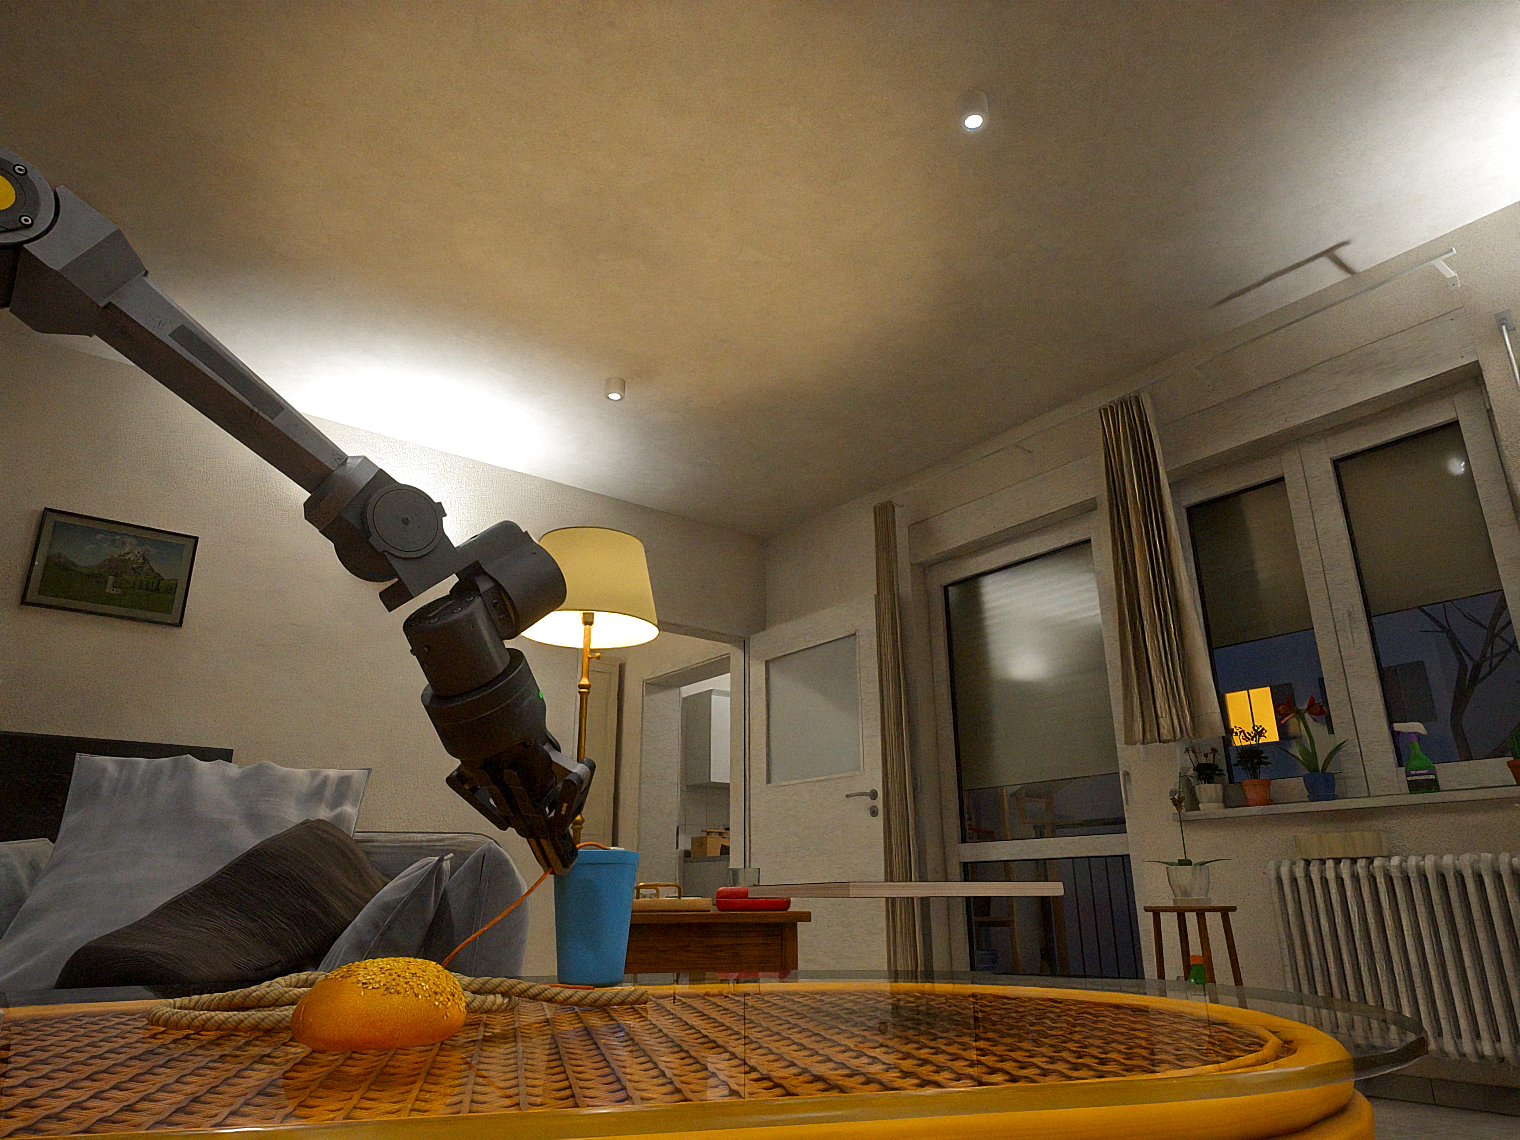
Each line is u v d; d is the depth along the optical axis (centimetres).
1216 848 346.7
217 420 60.9
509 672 66.5
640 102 271.3
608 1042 56.8
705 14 244.6
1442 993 275.7
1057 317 372.5
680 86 266.1
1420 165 296.4
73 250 53.6
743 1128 33.8
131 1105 39.3
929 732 472.4
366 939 139.5
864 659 484.6
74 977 140.0
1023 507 445.6
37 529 366.7
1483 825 287.0
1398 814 304.6
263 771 196.6
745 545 586.5
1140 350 395.2
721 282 350.2
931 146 287.8
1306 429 357.4
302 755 403.7
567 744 479.8
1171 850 359.4
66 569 368.0
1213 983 294.4
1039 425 447.1
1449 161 294.9
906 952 423.2
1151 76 263.8
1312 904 309.5
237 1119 36.9
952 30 249.5
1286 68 261.5
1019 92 268.7
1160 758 369.8
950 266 342.2
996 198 309.2
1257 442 367.3
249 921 157.3
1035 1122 36.0
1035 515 439.3
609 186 303.0
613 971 74.1
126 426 394.4
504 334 381.3
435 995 44.2
